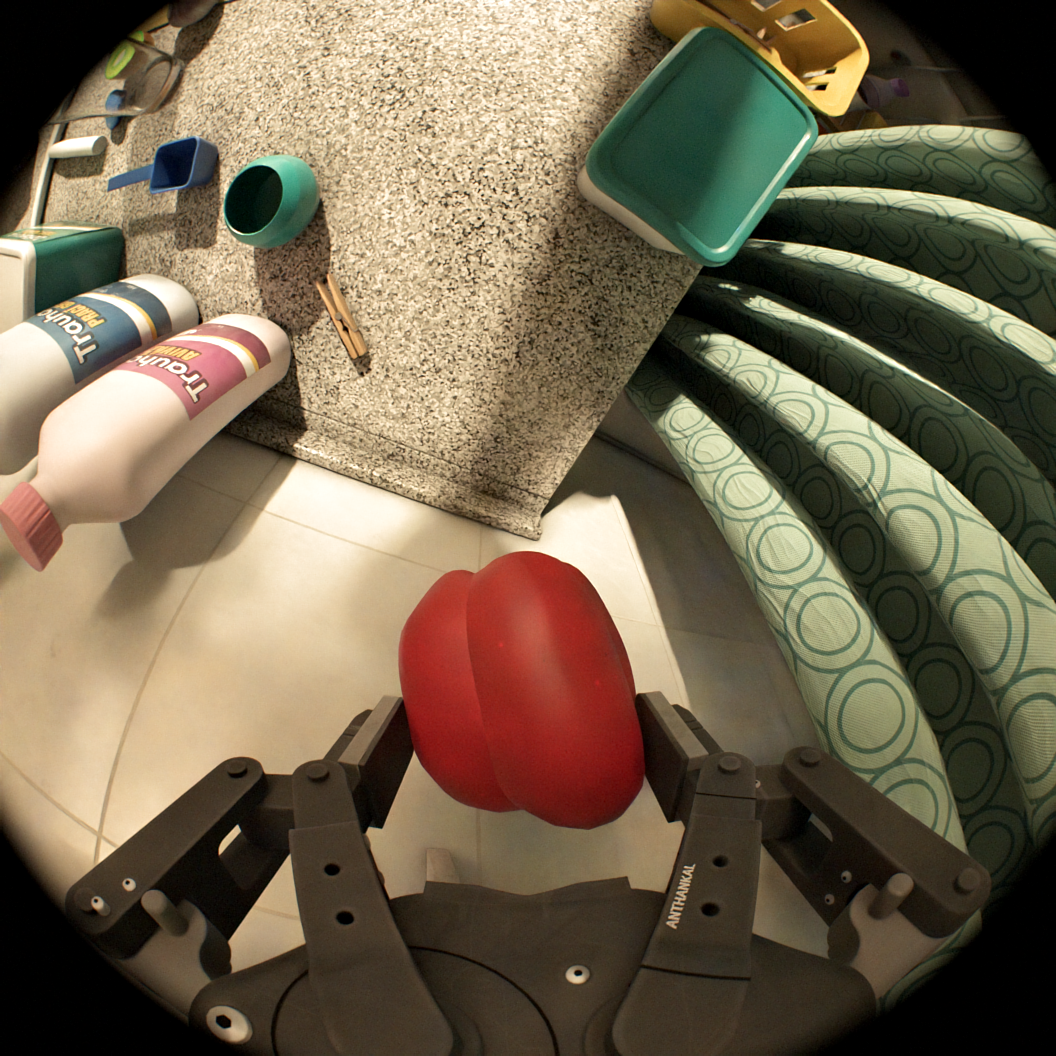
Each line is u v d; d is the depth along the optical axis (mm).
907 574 151
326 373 274
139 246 152
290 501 257
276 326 234
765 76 82
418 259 227
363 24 85
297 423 299
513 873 138
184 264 182
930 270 139
